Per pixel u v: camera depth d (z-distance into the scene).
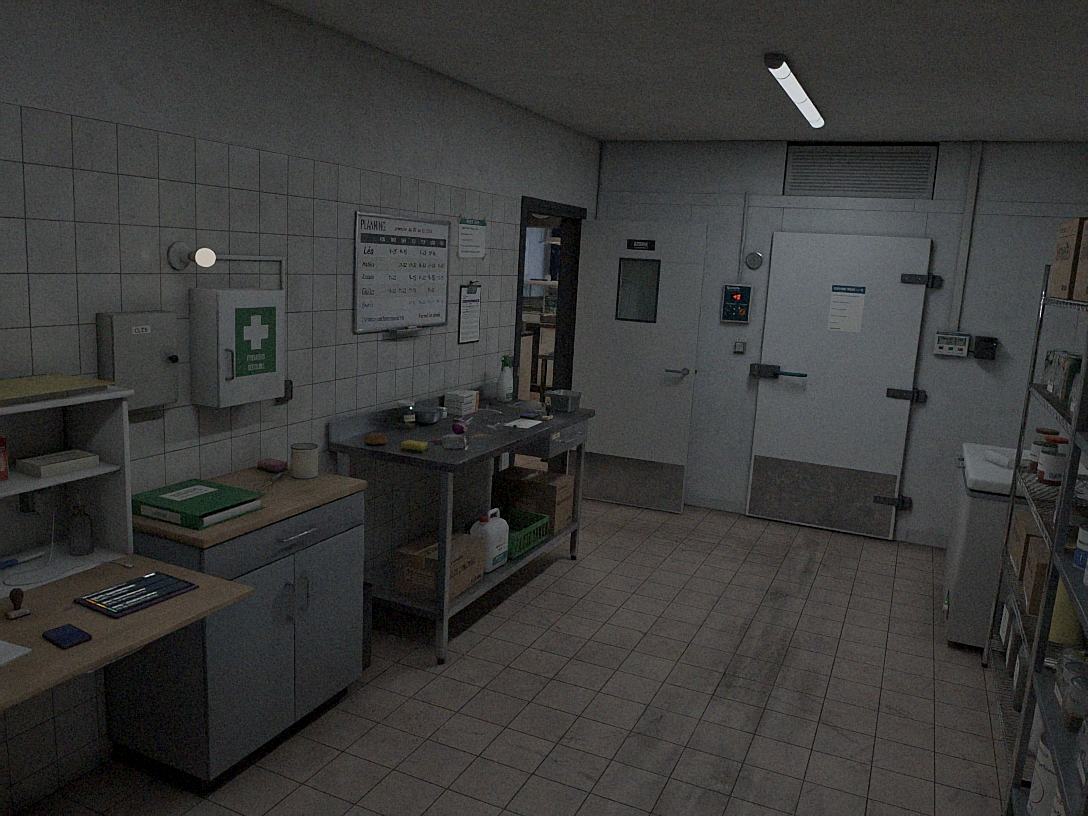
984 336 5.185
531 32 3.222
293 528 2.779
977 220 5.118
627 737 3.089
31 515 2.403
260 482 3.016
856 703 3.417
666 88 4.116
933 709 3.396
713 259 5.833
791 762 2.980
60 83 2.328
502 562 4.077
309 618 2.914
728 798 2.758
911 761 3.019
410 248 4.011
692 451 6.089
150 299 2.701
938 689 3.565
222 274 2.968
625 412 5.937
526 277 15.155
